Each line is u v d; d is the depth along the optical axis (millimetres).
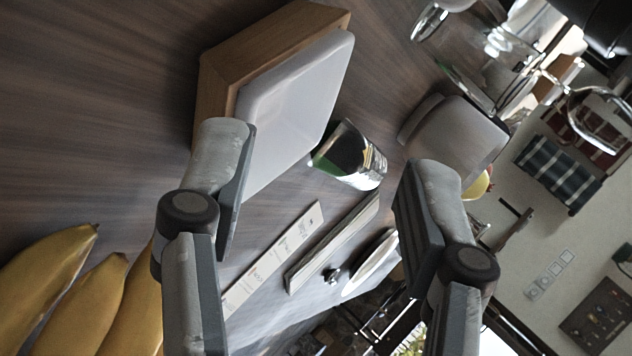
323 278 1240
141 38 349
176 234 133
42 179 368
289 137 497
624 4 373
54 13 290
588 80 3973
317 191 803
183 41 379
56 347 390
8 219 370
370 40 593
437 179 166
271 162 486
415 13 632
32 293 385
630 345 3856
